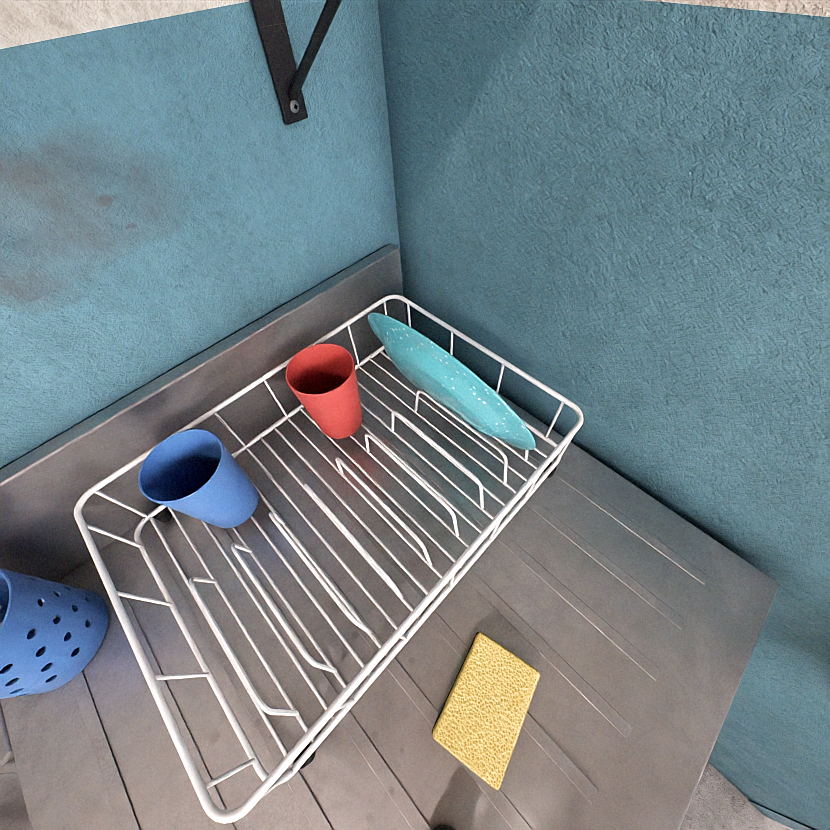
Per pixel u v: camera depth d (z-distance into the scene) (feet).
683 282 1.001
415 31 1.104
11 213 0.841
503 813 1.006
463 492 1.471
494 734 1.026
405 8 1.083
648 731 1.095
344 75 1.184
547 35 0.882
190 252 1.156
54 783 1.077
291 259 1.424
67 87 0.796
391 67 1.237
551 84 0.938
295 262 1.444
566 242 1.173
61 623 1.137
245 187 1.163
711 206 0.859
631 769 1.049
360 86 1.240
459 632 1.261
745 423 1.115
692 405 1.205
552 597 1.312
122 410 1.216
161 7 0.827
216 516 1.282
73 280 0.989
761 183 0.776
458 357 2.045
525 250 1.302
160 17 0.834
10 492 1.105
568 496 1.525
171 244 1.106
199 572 1.407
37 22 0.722
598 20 0.802
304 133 1.198
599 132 0.928
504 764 0.990
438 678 1.189
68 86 0.796
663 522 1.448
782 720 1.939
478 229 1.395
